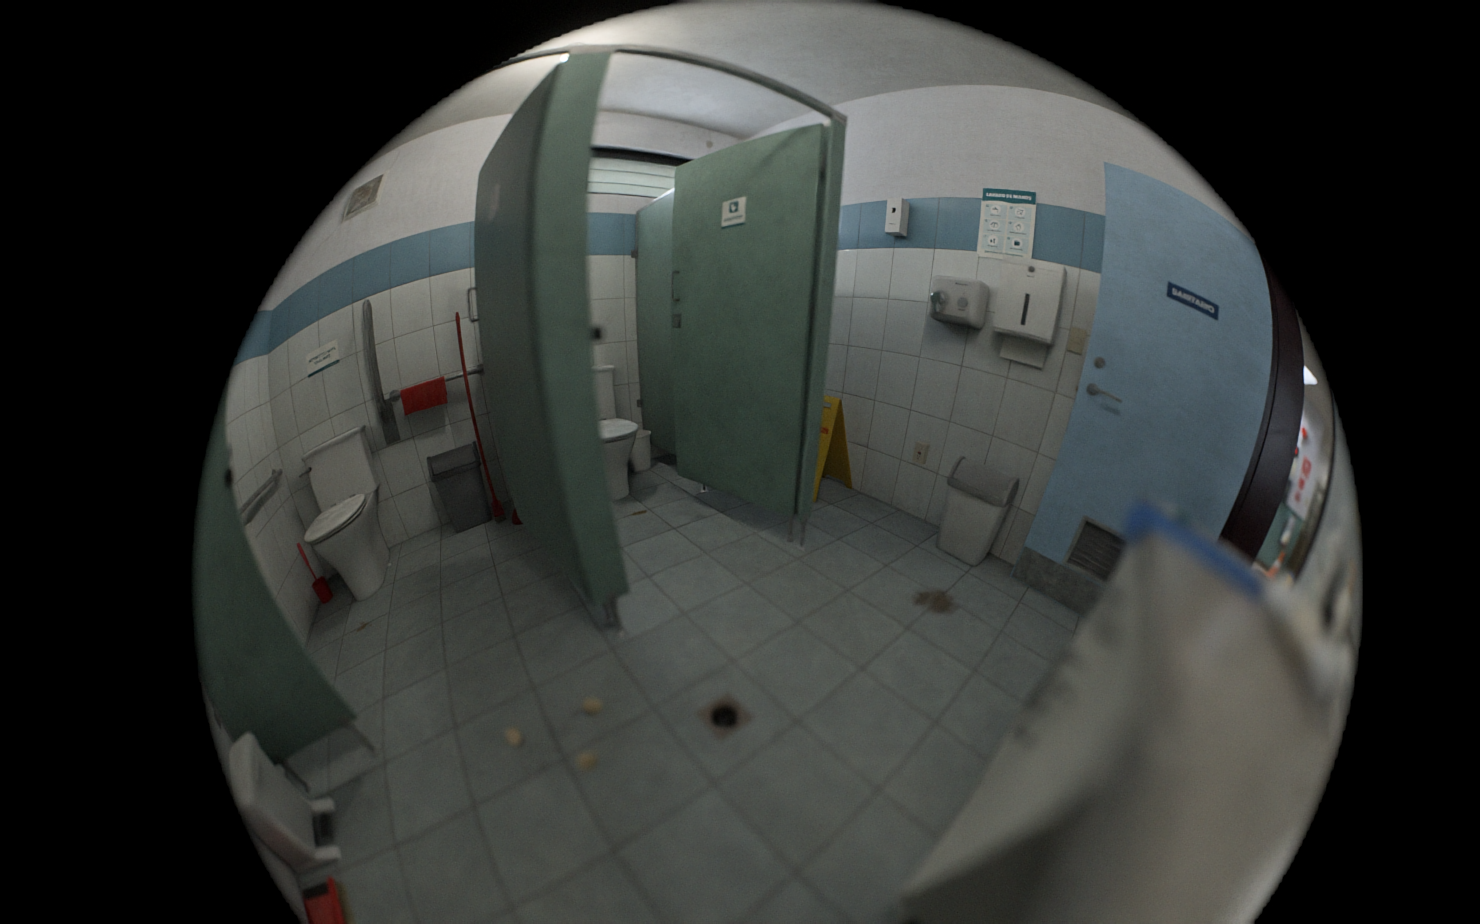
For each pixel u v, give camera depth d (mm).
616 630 1284
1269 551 2318
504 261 657
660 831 761
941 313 1438
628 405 2463
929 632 1383
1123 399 1018
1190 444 861
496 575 1507
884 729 1035
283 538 871
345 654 974
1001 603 1554
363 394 1156
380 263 810
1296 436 416
